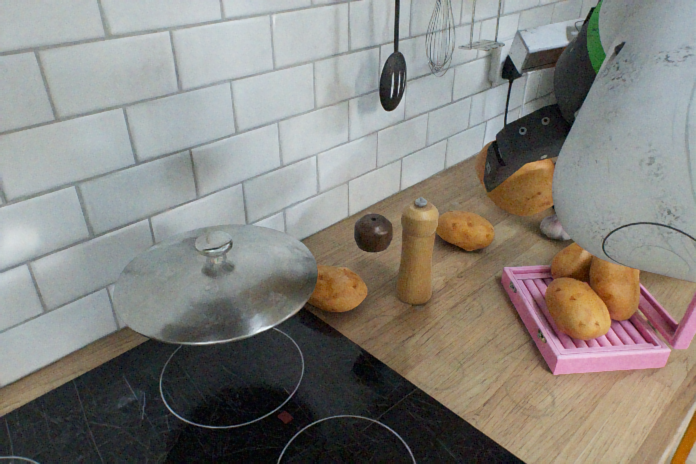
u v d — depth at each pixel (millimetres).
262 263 605
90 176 657
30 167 605
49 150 613
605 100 216
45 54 574
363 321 788
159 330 534
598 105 218
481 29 1120
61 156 624
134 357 717
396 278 877
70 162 634
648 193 199
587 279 802
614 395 674
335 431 619
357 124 959
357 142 977
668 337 708
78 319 718
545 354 720
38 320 680
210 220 809
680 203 193
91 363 716
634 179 201
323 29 824
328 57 855
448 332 769
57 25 572
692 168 188
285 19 769
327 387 674
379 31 910
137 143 682
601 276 728
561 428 632
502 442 615
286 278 594
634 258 223
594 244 230
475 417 644
